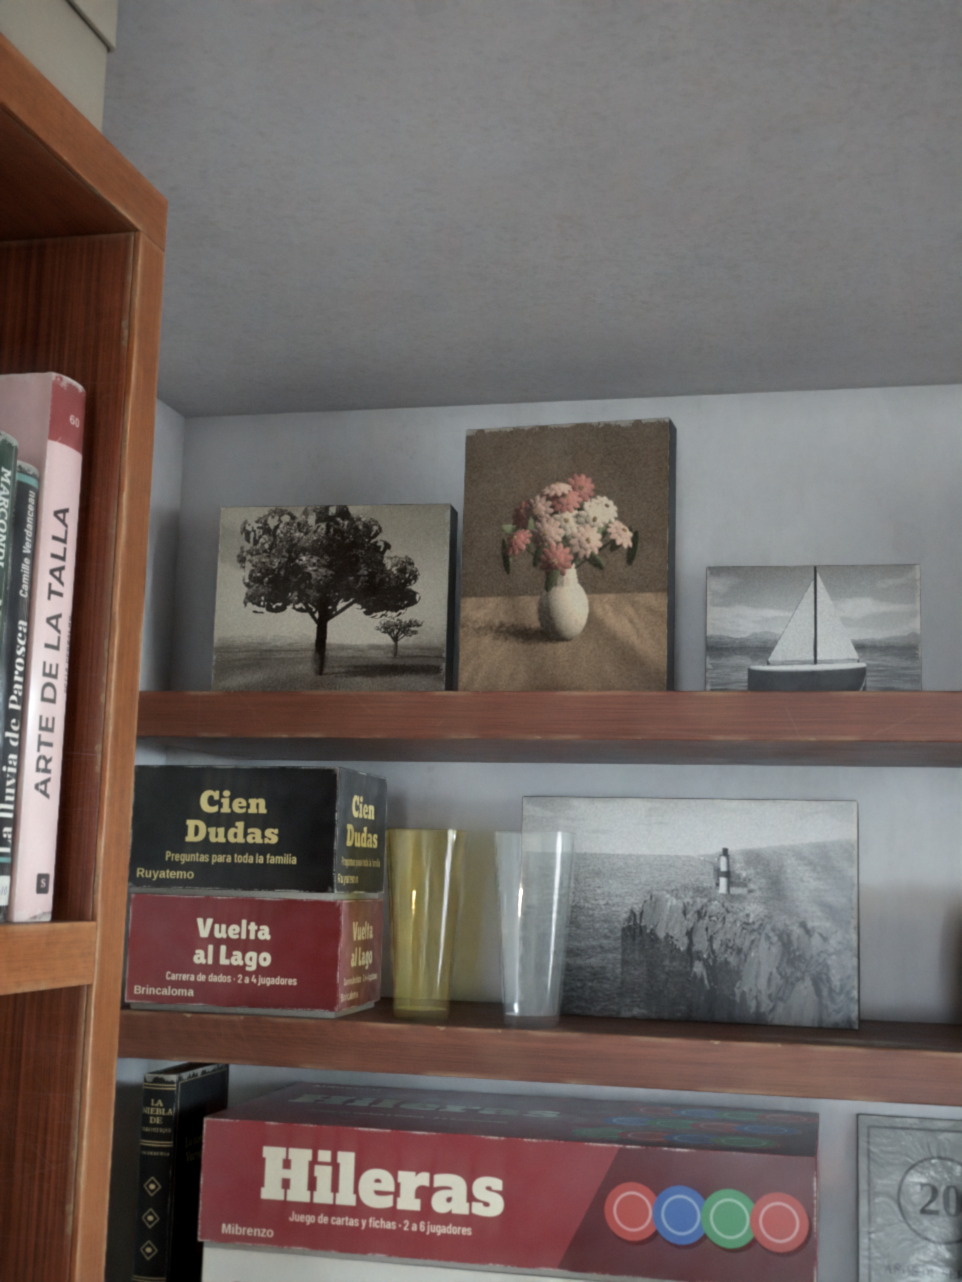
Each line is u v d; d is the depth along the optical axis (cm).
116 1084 152.2
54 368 81.3
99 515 79.4
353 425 164.2
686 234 117.5
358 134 103.1
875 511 150.5
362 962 137.1
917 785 145.9
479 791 155.3
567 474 143.6
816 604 140.7
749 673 141.0
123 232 81.6
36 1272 74.3
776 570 141.9
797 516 152.1
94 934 75.9
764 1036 124.9
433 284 128.8
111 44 82.1
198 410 166.0
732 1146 123.0
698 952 137.2
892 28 88.6
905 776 146.2
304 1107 137.1
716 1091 120.5
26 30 74.3
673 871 138.8
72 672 78.5
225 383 156.6
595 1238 122.0
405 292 130.8
